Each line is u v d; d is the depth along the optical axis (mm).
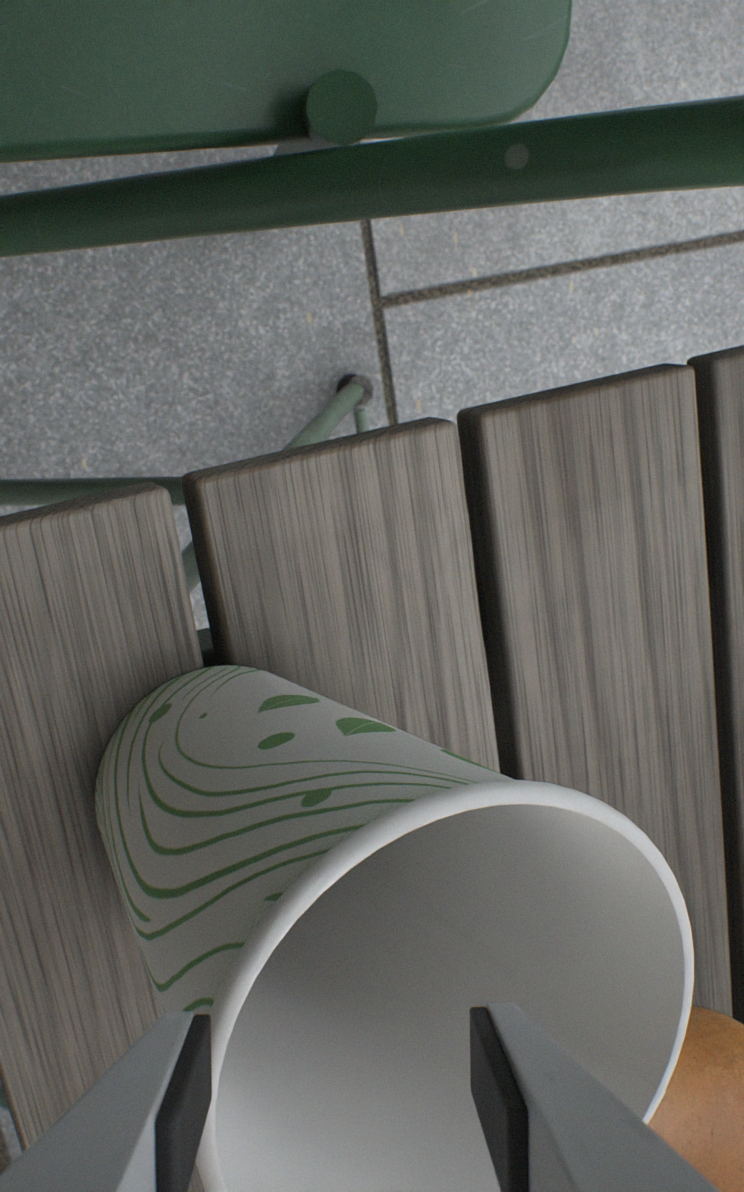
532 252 958
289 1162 199
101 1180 95
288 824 179
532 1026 135
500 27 418
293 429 906
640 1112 196
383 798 175
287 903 159
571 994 214
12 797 254
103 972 272
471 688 297
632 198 986
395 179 364
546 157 339
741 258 1045
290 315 886
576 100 945
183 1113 117
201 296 855
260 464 263
